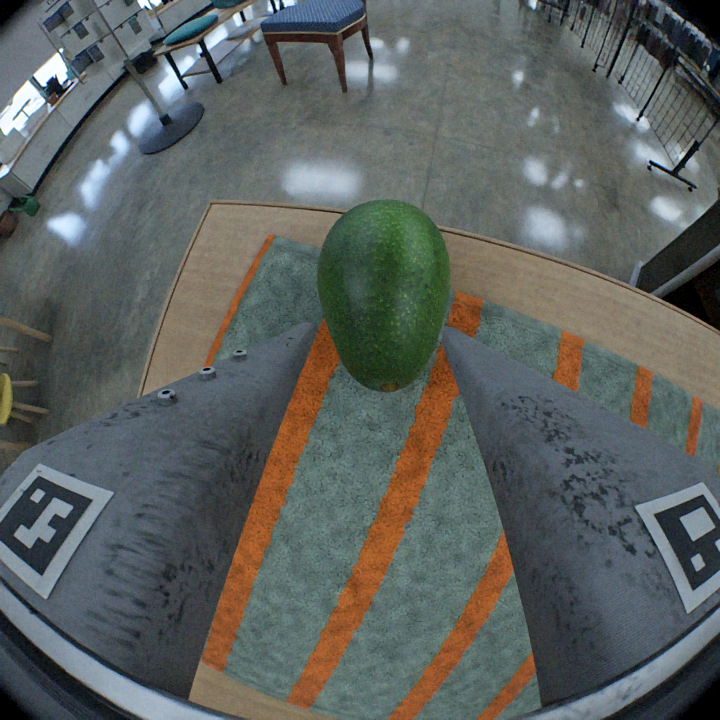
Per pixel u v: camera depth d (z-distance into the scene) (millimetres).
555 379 188
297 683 157
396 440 191
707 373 175
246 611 174
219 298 225
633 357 188
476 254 214
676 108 1357
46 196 1644
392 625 165
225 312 222
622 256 1116
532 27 1628
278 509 188
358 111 1391
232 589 178
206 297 226
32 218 1616
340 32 1042
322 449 193
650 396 177
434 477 184
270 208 237
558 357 191
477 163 1262
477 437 68
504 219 1192
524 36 1568
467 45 1521
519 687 138
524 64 1449
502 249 213
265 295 217
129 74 1987
